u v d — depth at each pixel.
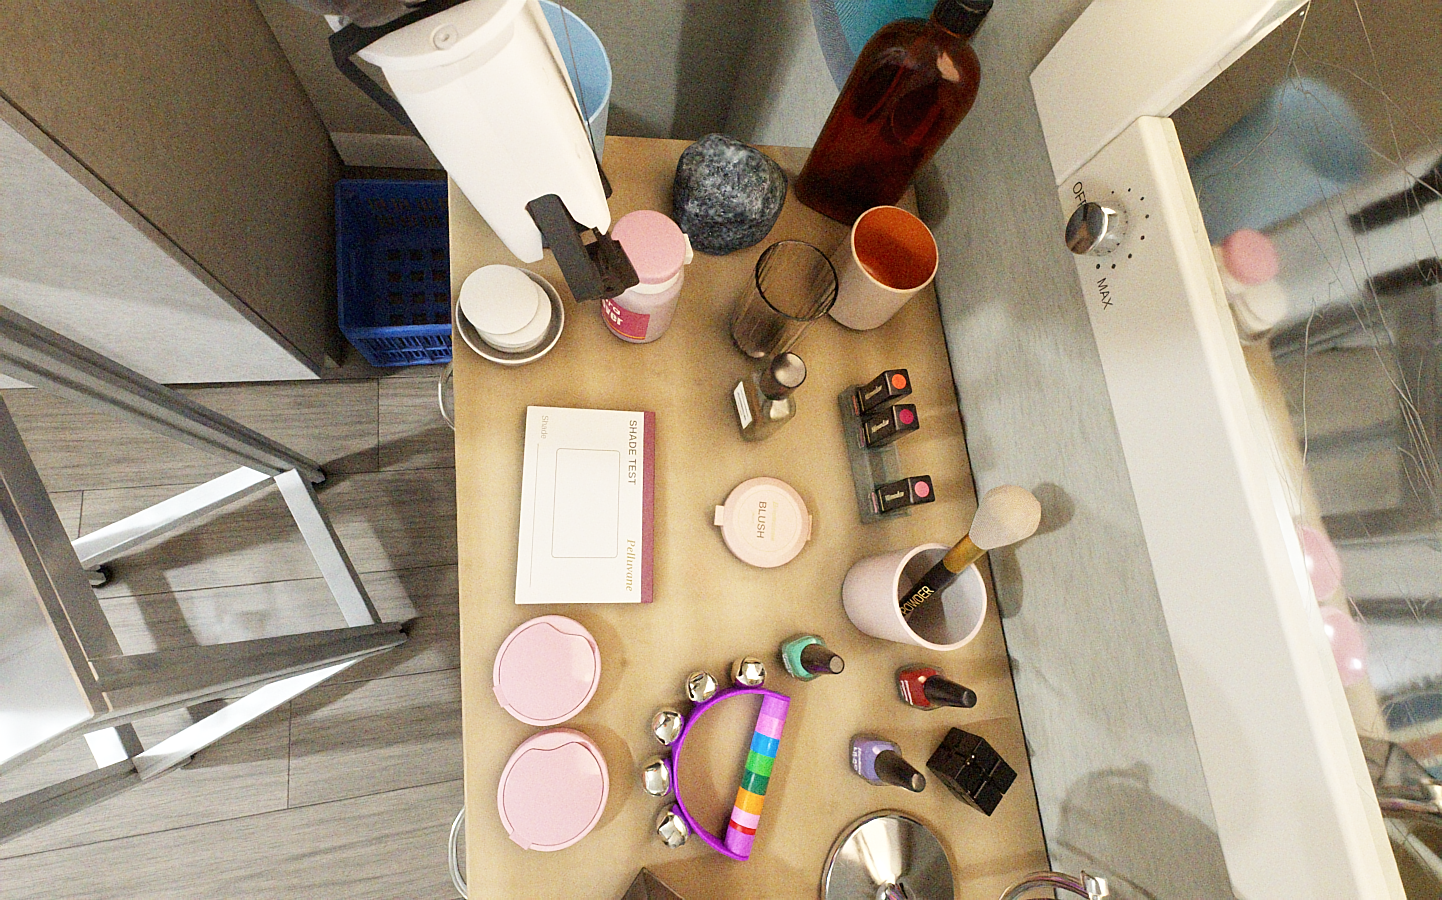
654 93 1.188
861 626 0.477
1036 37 0.449
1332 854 0.270
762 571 0.488
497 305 0.449
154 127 0.674
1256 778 0.300
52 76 0.541
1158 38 0.323
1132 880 0.416
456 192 0.502
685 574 0.474
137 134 0.645
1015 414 0.496
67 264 0.686
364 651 0.877
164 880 0.953
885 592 0.418
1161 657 0.384
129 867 0.947
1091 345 0.420
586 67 0.428
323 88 1.093
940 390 0.561
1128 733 0.411
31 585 0.398
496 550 0.448
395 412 1.179
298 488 0.989
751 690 0.441
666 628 0.462
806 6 0.843
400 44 0.181
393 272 1.233
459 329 0.459
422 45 0.179
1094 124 0.365
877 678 0.489
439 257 1.265
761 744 0.437
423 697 1.084
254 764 1.010
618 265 0.321
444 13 0.180
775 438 0.515
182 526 1.062
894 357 0.558
